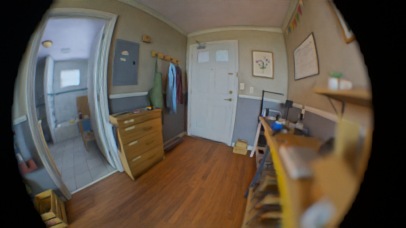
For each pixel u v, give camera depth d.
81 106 1.222
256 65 1.406
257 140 1.610
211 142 2.137
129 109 1.168
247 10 0.812
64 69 1.173
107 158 1.173
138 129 1.028
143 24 0.961
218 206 0.758
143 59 1.184
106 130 0.926
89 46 1.250
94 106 0.953
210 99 2.000
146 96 1.369
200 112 2.177
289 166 0.251
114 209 0.538
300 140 0.450
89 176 0.781
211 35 1.641
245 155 1.621
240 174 1.188
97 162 1.101
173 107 1.811
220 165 1.413
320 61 0.311
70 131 1.444
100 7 0.337
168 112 1.786
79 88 1.905
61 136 1.148
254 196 0.584
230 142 1.956
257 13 0.797
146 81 1.327
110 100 0.913
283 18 0.622
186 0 0.791
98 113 0.880
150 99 1.444
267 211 0.452
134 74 1.124
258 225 0.362
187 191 0.962
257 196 0.636
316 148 0.309
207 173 1.257
